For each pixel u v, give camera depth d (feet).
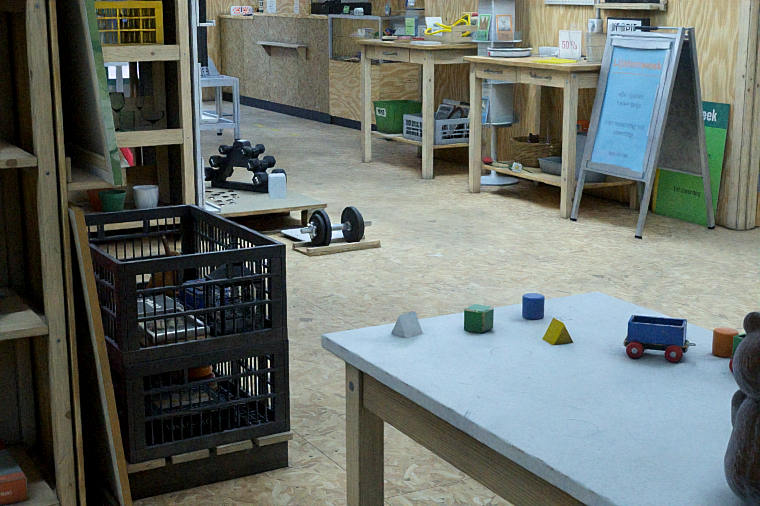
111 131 7.444
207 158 26.319
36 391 8.997
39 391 8.897
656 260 16.461
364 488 6.665
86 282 7.639
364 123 25.429
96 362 7.889
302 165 25.257
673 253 16.888
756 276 15.544
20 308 8.167
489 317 6.665
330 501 8.792
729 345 6.175
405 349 6.352
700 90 17.853
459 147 25.361
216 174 19.996
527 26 22.747
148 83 19.078
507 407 5.475
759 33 17.820
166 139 17.194
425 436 5.957
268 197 19.097
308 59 33.484
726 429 5.197
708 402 5.534
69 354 7.889
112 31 16.668
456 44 23.054
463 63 24.869
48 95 7.457
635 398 5.590
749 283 15.181
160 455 8.775
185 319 8.717
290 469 9.376
